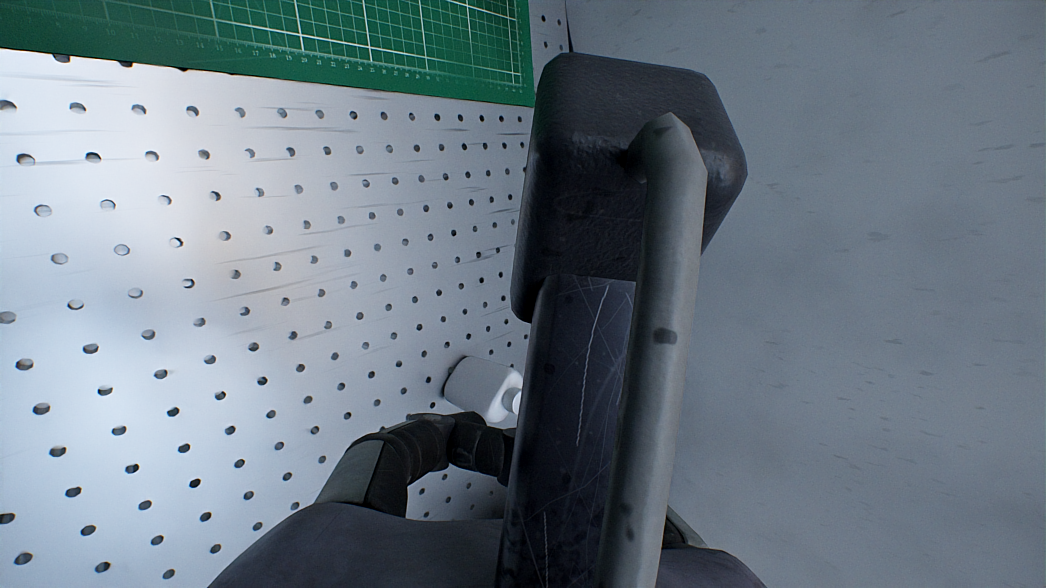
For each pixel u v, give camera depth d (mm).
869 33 330
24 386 229
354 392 354
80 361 243
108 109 242
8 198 220
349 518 62
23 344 228
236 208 287
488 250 439
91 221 241
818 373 400
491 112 426
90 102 237
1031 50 279
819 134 365
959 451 336
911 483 366
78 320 241
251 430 305
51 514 240
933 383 345
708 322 466
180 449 283
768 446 446
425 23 367
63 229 234
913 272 334
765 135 395
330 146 325
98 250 244
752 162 403
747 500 481
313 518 61
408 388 389
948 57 305
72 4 228
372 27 337
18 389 228
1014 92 287
